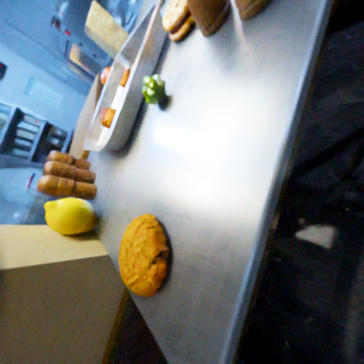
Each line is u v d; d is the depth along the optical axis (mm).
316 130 844
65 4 1500
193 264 107
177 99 186
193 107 157
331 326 626
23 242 185
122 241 153
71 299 190
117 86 416
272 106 97
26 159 2313
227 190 103
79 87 2427
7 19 1562
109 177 291
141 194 185
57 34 1850
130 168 231
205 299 94
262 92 104
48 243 198
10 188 2276
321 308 658
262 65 110
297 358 668
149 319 122
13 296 148
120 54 388
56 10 1657
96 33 375
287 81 94
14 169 2268
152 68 261
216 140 123
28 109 2034
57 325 184
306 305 692
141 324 280
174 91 197
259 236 83
